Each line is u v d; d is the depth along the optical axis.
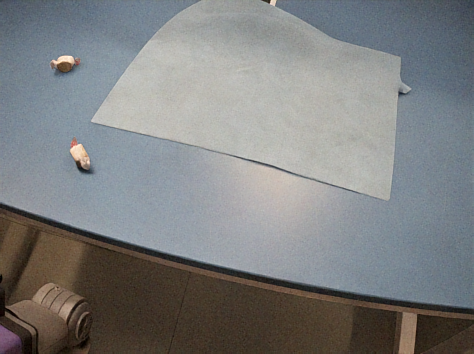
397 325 0.936
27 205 0.434
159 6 0.688
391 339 1.091
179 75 0.566
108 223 0.424
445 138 0.506
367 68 0.570
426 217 0.432
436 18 0.702
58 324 0.378
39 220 0.438
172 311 1.151
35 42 0.635
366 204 0.443
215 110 0.524
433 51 0.629
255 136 0.498
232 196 0.448
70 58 0.570
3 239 1.265
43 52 0.615
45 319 0.363
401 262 0.399
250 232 0.422
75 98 0.542
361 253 0.407
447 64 0.609
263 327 1.126
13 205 0.433
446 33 0.670
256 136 0.498
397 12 0.701
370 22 0.670
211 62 0.584
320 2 0.704
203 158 0.479
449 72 0.595
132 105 0.530
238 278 0.440
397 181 0.462
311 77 0.567
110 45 0.617
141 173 0.465
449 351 0.598
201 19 0.634
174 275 1.221
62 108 0.530
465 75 0.594
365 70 0.569
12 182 0.453
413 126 0.517
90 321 0.442
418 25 0.678
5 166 0.468
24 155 0.479
